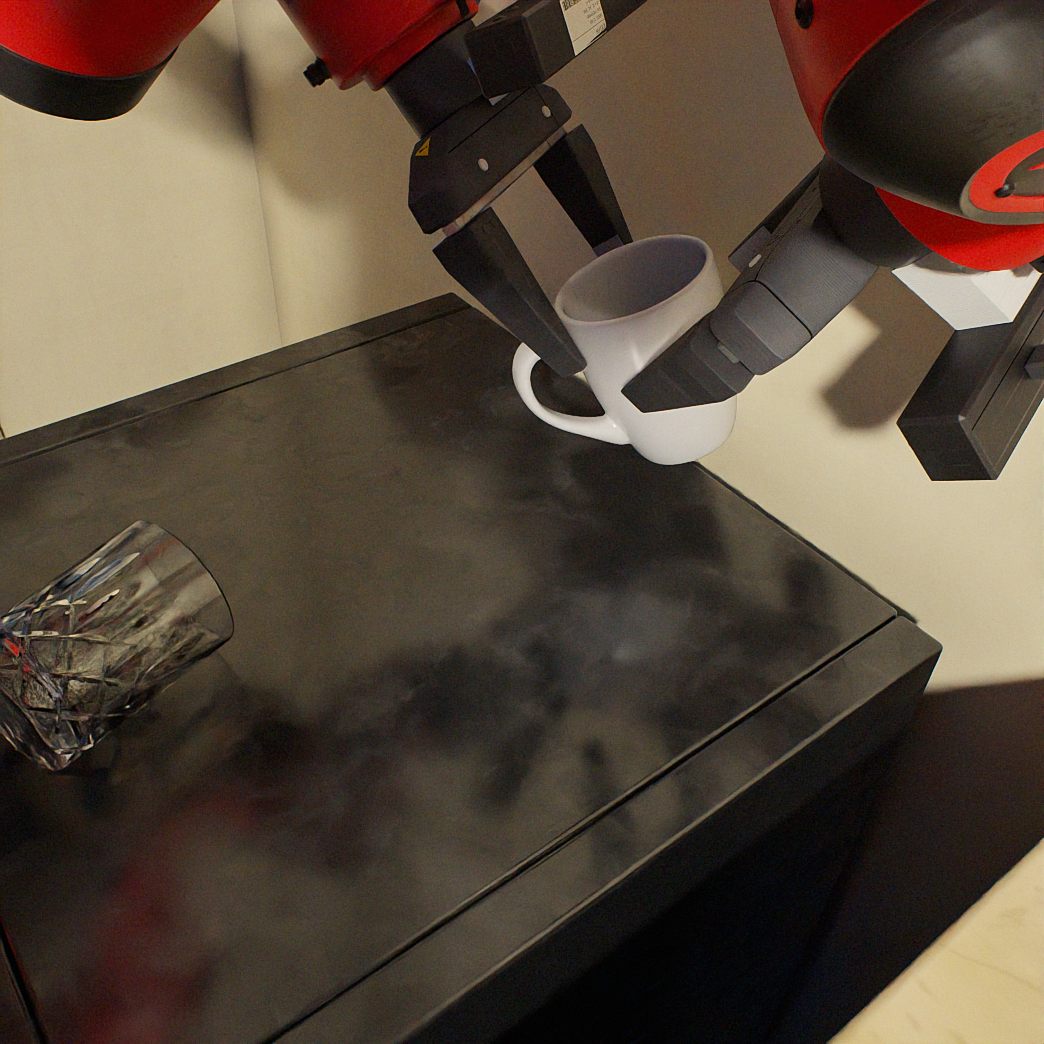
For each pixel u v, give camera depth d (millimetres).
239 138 1103
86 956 390
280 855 425
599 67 635
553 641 520
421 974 389
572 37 417
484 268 463
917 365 530
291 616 528
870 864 723
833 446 599
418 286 935
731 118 566
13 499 591
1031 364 341
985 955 339
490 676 502
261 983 385
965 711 595
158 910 405
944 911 678
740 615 538
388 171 898
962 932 345
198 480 610
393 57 455
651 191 640
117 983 383
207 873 418
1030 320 346
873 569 611
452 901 412
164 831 432
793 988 876
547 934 404
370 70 466
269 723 476
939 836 654
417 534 579
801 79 203
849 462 594
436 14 449
